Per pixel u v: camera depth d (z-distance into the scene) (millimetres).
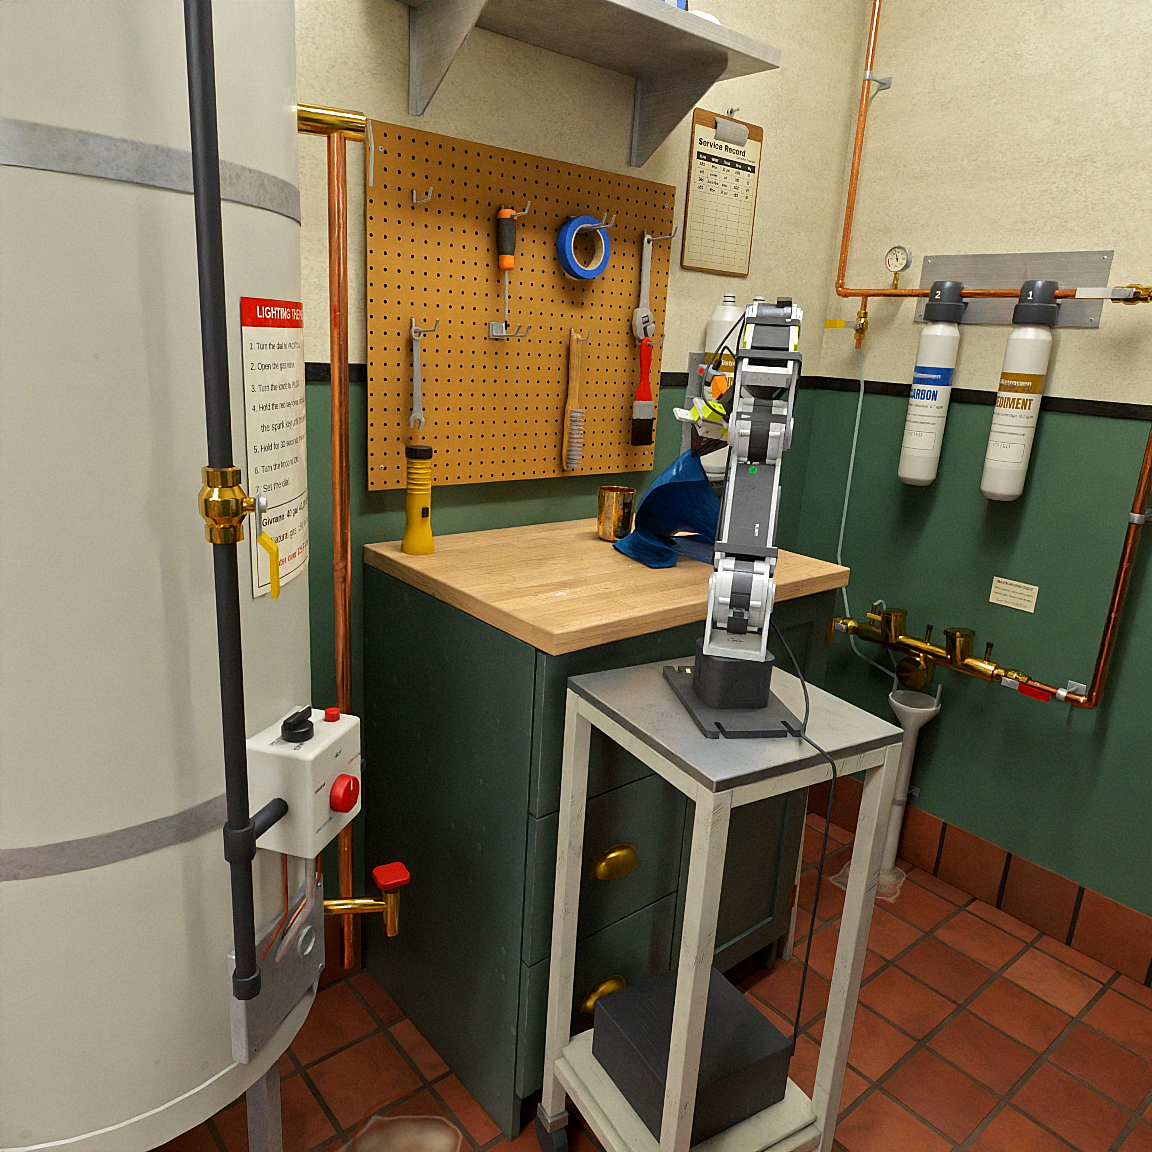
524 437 1709
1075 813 1955
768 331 1234
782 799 1701
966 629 2031
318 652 1561
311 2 1293
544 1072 1379
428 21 1369
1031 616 1973
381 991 1739
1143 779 1840
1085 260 1794
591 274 1668
